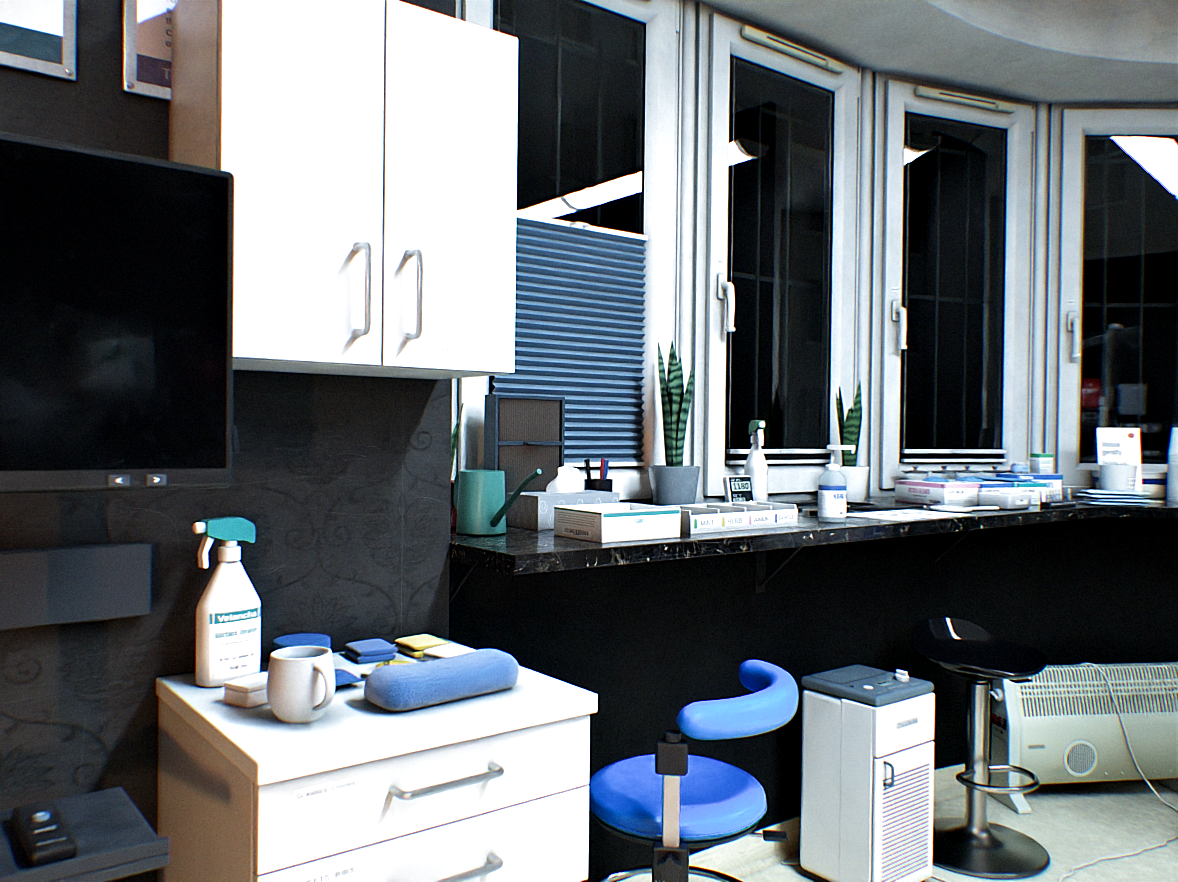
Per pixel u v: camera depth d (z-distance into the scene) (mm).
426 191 1479
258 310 1323
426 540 1790
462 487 1947
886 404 3304
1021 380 3541
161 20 1479
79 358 1063
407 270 1461
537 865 1380
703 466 2810
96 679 1448
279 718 1277
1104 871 2705
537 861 1380
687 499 2483
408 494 1765
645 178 2660
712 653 2592
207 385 1148
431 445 1793
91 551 1402
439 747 1278
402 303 1457
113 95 1450
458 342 1518
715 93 2793
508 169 1571
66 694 1423
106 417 1081
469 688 1378
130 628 1476
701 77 2779
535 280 2426
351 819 1202
